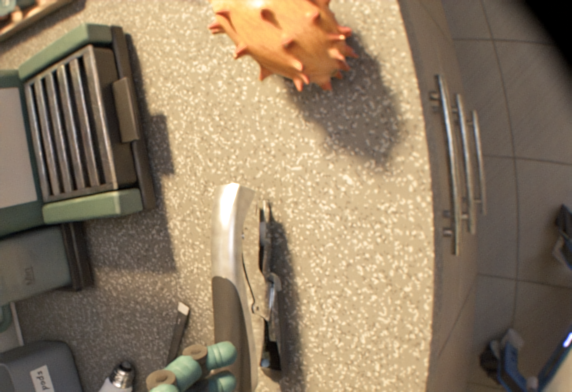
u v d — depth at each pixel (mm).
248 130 339
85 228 537
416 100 230
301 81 243
